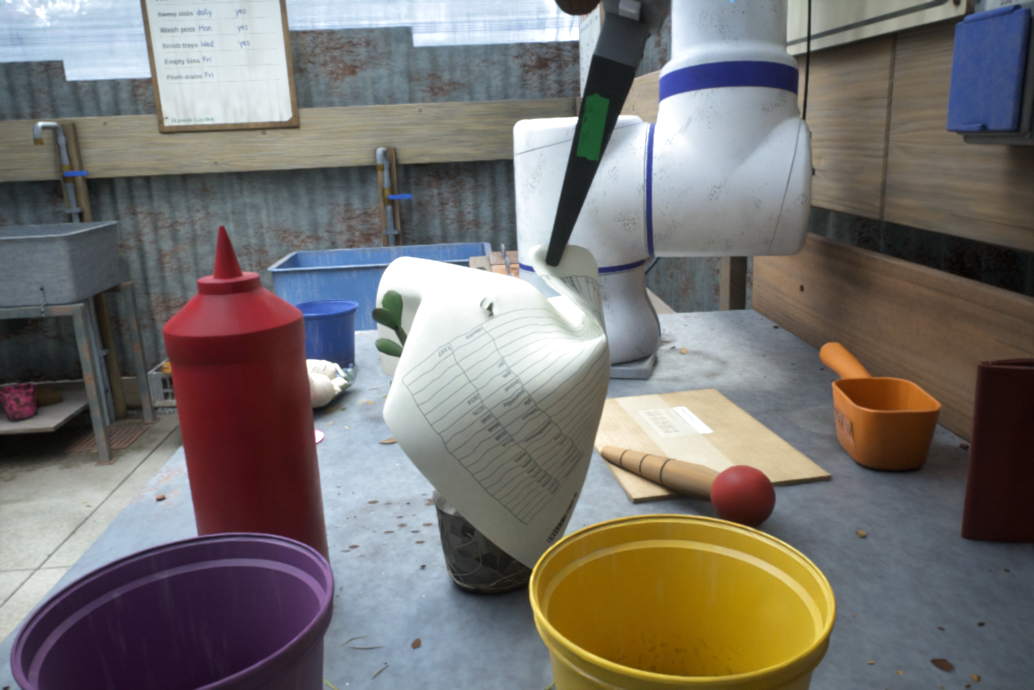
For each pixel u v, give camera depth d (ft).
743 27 2.867
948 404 2.450
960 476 2.150
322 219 11.423
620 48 1.379
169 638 1.231
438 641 1.547
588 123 1.441
